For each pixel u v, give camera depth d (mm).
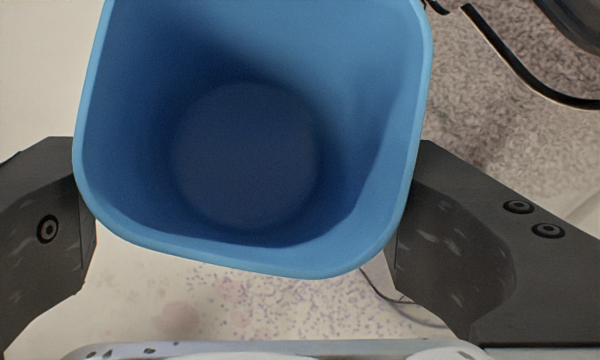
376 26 188
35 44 467
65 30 474
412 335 419
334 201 223
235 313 413
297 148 263
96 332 401
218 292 417
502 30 329
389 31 184
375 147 195
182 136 260
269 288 421
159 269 419
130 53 186
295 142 263
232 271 423
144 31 192
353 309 422
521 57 324
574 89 320
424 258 169
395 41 183
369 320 420
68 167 167
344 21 197
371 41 195
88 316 404
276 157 262
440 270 165
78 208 169
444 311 166
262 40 225
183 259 422
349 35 202
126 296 410
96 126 170
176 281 417
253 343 93
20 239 155
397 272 176
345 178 220
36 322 400
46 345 395
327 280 427
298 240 214
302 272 162
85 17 479
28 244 158
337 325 417
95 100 166
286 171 262
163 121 242
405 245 172
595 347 116
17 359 391
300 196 261
